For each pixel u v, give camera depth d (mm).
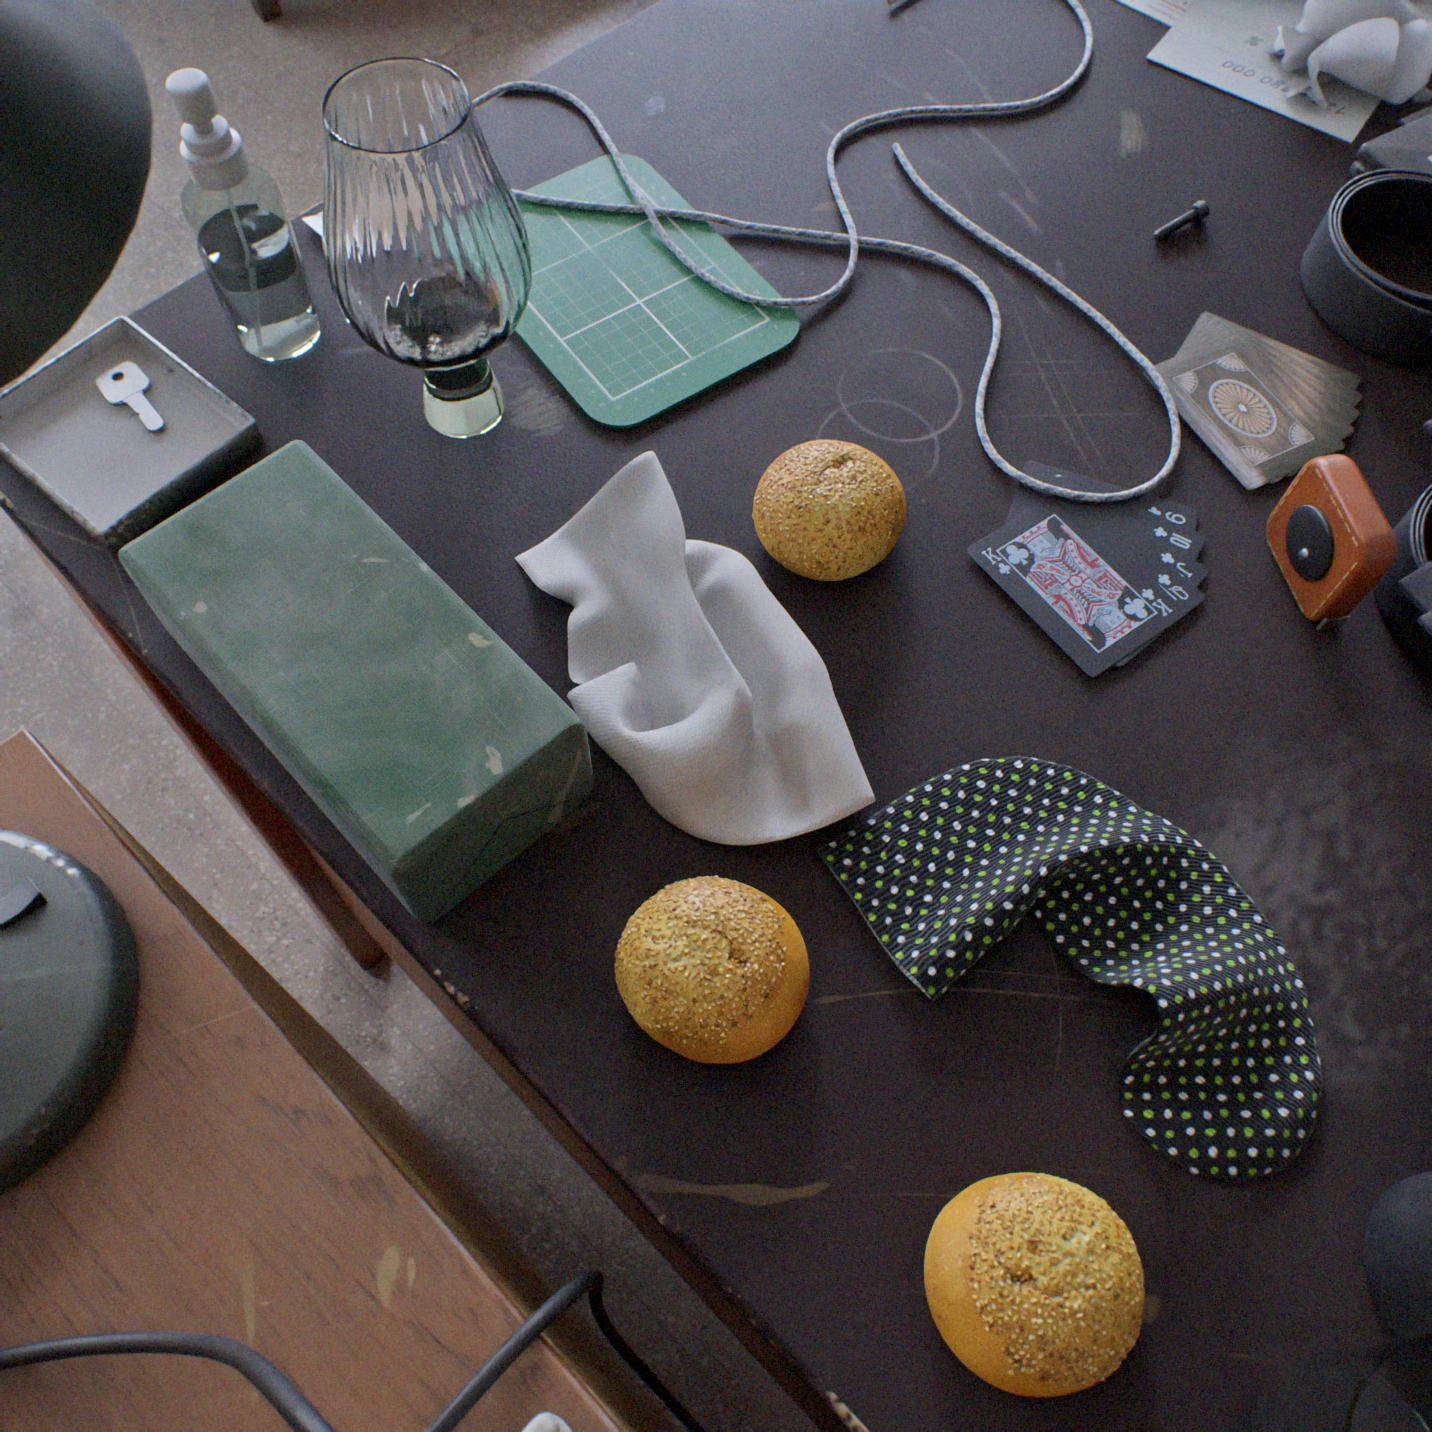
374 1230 443
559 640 582
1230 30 801
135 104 273
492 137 745
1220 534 615
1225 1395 440
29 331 262
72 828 513
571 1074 489
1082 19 801
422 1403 418
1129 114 763
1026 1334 417
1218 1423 436
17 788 521
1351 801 549
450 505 618
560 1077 489
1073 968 512
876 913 515
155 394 645
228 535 532
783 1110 484
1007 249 701
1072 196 728
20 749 530
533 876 527
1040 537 610
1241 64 785
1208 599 597
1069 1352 417
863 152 743
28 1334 426
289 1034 499
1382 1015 504
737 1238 462
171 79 537
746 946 477
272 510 538
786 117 757
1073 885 521
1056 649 583
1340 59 754
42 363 1662
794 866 531
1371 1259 454
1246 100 770
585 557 595
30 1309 430
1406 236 714
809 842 536
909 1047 496
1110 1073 492
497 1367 414
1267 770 555
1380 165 717
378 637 509
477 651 507
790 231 705
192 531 532
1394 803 548
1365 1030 501
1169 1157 475
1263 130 757
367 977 1279
